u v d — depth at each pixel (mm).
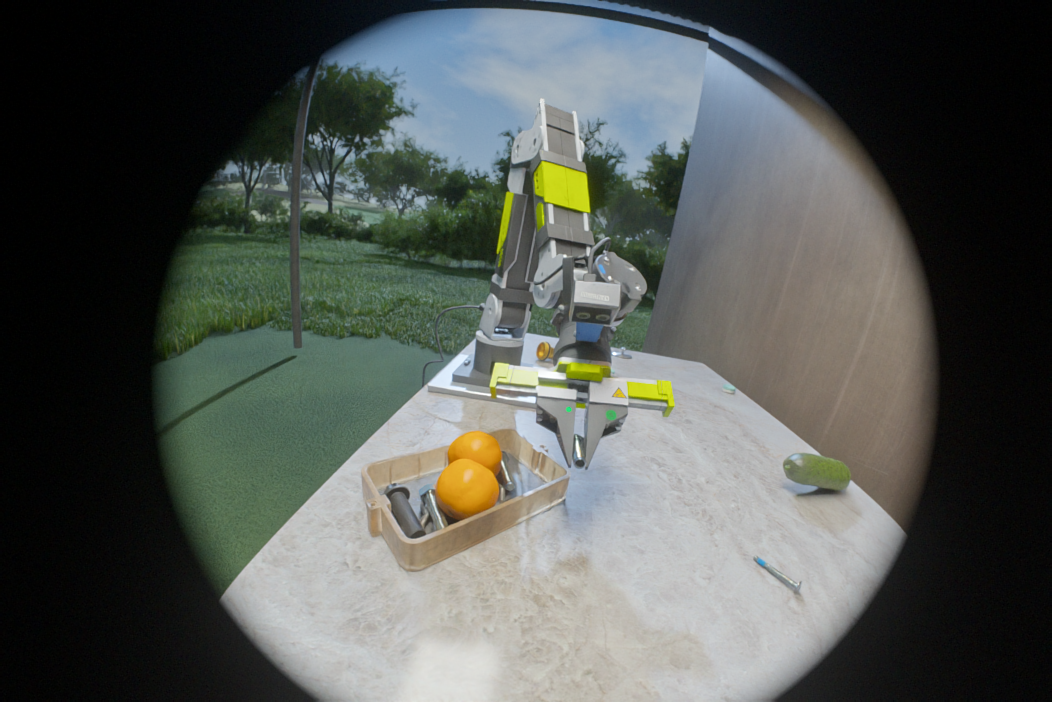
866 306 609
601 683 203
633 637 238
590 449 306
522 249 560
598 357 354
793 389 808
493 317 597
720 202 1399
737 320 1141
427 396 574
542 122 437
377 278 7198
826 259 741
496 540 311
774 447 605
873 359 579
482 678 196
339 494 326
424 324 3954
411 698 175
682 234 1856
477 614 239
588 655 221
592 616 252
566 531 336
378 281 6845
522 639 226
